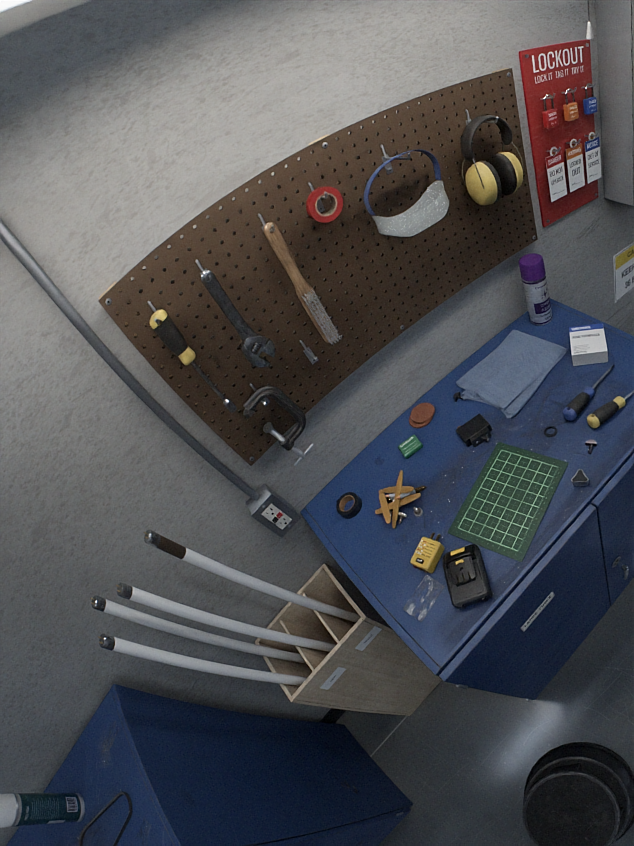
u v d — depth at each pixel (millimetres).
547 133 901
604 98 947
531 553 837
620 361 1105
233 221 472
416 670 1311
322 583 1047
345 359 807
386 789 1204
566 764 1192
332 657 908
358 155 584
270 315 618
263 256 550
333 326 694
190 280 458
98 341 355
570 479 924
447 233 847
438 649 736
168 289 431
